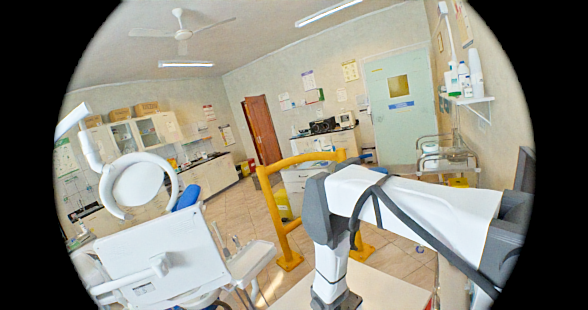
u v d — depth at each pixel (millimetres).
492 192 166
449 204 168
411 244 1905
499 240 127
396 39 3576
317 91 4455
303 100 4759
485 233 136
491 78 1030
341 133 4214
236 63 4925
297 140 4763
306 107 4930
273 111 5402
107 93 3396
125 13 1687
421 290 530
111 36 1977
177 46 2988
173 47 2974
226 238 2900
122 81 3567
